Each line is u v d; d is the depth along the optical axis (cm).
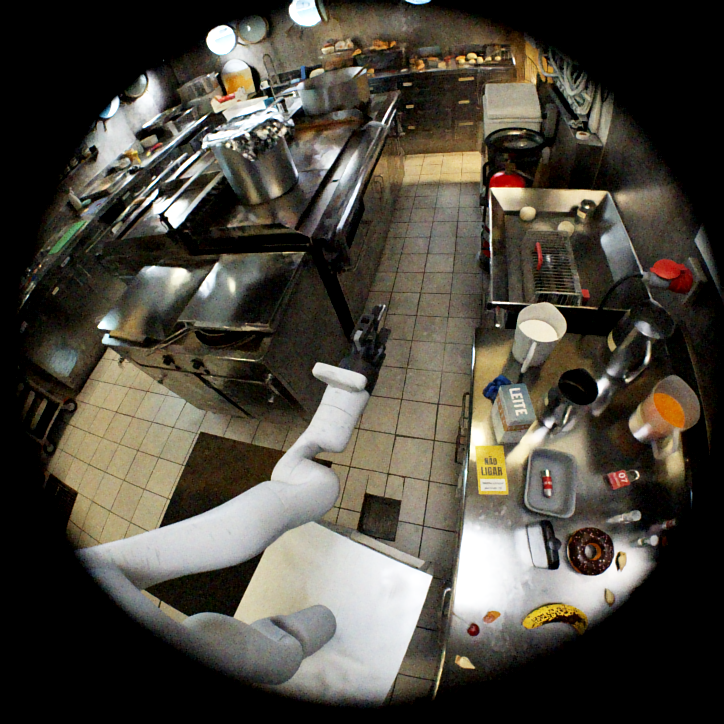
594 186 142.3
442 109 303.1
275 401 145.7
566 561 60.9
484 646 55.2
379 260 261.2
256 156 146.7
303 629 53.7
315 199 166.3
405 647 63.2
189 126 330.9
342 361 54.0
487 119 185.7
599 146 127.3
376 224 225.2
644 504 62.8
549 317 82.6
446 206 286.3
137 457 199.5
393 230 280.4
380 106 227.6
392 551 132.9
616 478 66.0
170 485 183.9
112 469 197.7
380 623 67.0
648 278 72.5
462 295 223.3
